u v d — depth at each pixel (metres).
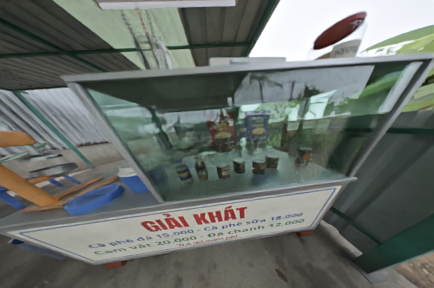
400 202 0.403
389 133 0.397
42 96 2.141
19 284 0.588
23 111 1.980
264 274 0.536
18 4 0.711
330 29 0.247
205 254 0.645
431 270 0.498
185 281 0.538
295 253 0.608
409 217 0.389
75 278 0.591
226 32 1.073
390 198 0.425
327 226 0.740
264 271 0.547
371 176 0.474
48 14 0.772
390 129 0.379
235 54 1.444
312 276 0.514
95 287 0.548
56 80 1.680
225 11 0.869
